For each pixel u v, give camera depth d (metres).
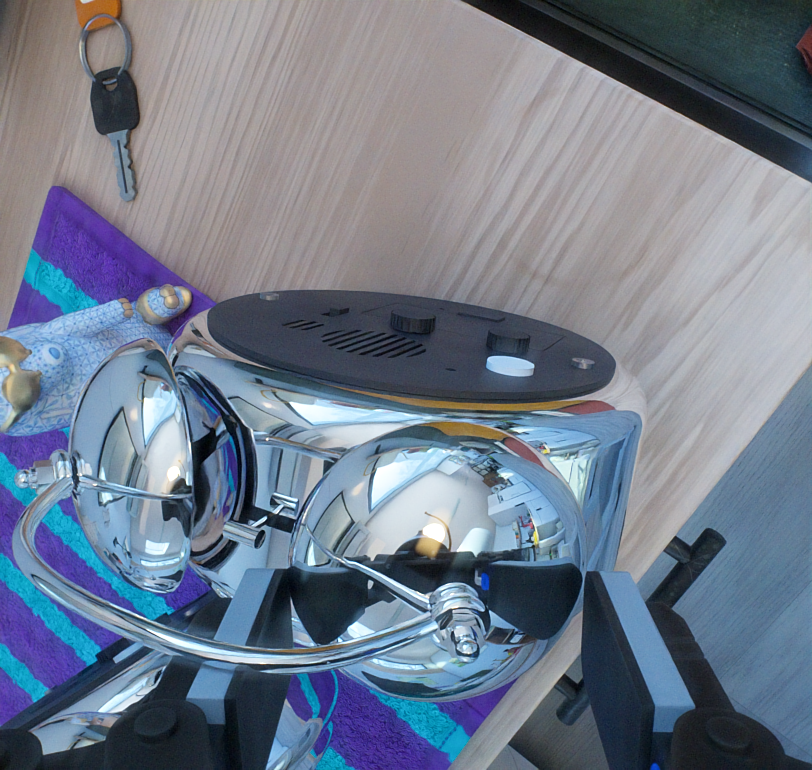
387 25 0.248
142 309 0.295
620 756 0.107
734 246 0.217
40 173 0.329
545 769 1.209
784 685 1.020
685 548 0.317
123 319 0.261
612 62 0.793
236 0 0.270
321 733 0.234
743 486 0.992
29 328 0.259
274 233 0.283
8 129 0.332
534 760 1.214
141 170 0.304
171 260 0.307
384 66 0.251
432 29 0.242
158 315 0.296
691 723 0.091
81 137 0.314
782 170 0.208
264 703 0.115
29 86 0.321
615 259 0.232
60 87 0.314
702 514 1.022
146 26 0.289
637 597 0.120
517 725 0.281
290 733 0.221
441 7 0.239
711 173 0.216
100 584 0.360
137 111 0.297
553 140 0.233
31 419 0.247
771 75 0.502
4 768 0.086
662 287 0.228
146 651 0.216
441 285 0.258
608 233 0.231
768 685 1.029
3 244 0.348
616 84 0.222
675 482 0.238
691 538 1.034
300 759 0.223
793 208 0.209
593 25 0.600
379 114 0.255
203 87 0.284
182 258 0.304
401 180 0.257
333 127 0.264
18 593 0.390
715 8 0.506
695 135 0.216
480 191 0.246
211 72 0.281
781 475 0.969
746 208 0.214
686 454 0.235
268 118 0.274
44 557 0.374
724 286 0.220
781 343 0.217
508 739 0.284
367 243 0.267
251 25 0.270
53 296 0.334
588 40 0.686
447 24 0.239
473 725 0.284
